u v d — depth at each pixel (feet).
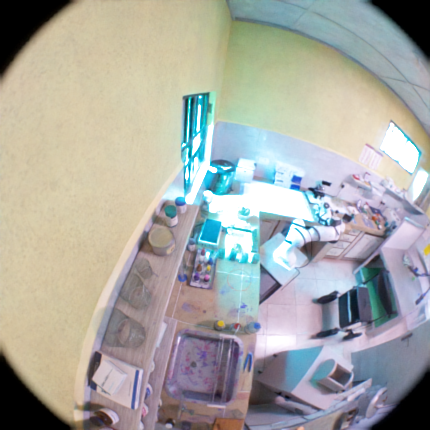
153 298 1.296
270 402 2.783
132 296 1.263
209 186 5.644
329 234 3.310
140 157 1.387
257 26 2.773
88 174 0.785
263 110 5.101
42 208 0.461
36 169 0.379
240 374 2.045
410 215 6.215
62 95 0.364
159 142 1.704
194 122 3.765
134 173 1.353
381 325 3.556
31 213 0.387
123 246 1.366
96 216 0.936
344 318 4.002
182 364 2.420
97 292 0.966
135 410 0.458
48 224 0.512
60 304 0.548
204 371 2.364
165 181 2.189
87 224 0.848
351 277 6.835
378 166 5.221
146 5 0.359
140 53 0.746
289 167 6.146
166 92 1.436
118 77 0.697
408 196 5.139
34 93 0.185
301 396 1.600
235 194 5.838
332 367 1.768
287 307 5.741
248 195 5.859
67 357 0.427
